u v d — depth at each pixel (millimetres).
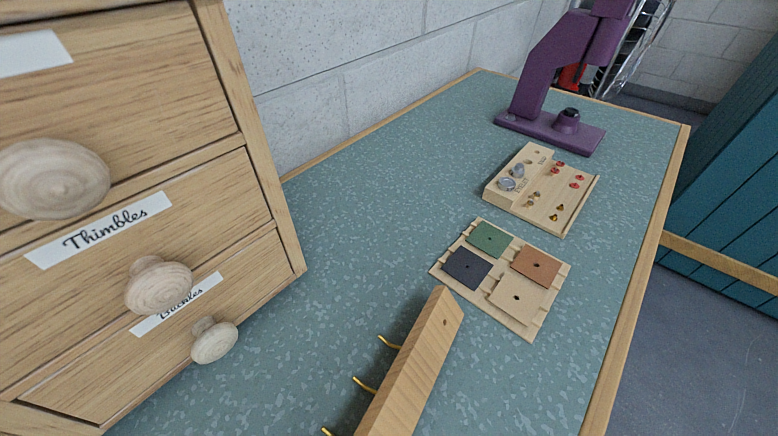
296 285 319
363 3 419
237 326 287
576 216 381
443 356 259
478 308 302
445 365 264
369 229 375
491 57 812
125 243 170
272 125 399
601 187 436
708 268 1267
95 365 190
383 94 544
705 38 2265
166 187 172
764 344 1159
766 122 948
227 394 247
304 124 439
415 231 374
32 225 136
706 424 976
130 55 135
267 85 369
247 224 230
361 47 453
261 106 376
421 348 242
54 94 123
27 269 142
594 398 247
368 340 278
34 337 157
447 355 270
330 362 265
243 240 233
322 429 224
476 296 308
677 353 1133
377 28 460
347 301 306
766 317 1237
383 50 495
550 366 264
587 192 413
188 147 171
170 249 192
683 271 1337
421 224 382
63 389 182
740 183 1062
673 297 1298
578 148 488
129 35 131
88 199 124
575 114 499
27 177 108
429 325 253
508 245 350
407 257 345
